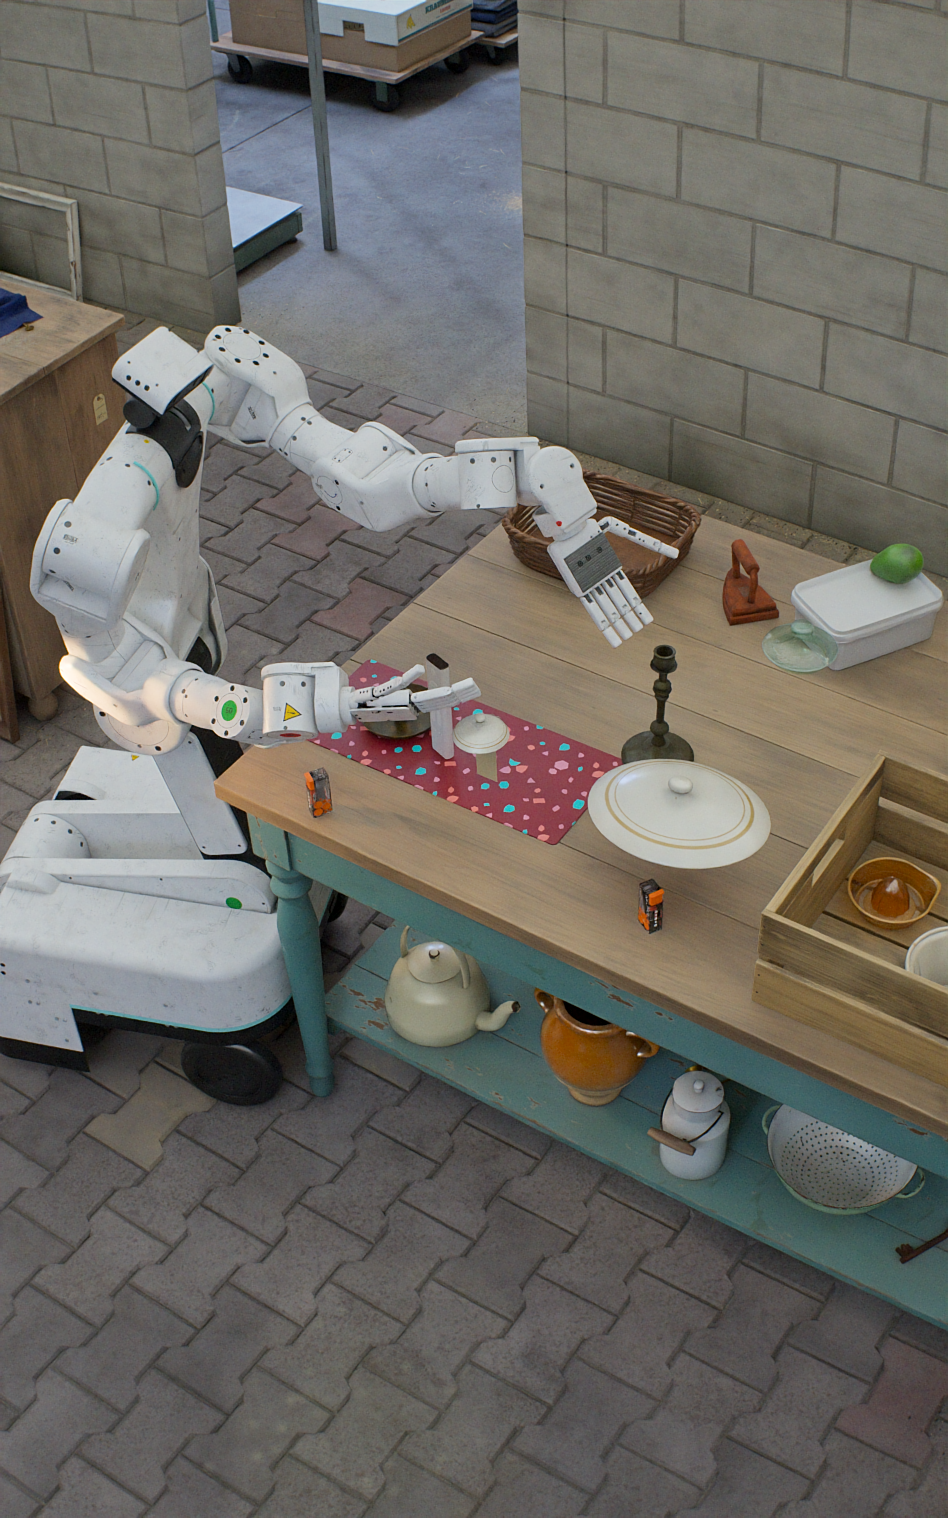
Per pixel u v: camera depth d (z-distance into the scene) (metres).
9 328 3.696
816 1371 2.788
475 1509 2.639
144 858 3.292
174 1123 3.208
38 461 3.689
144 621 2.704
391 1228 3.030
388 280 5.557
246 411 2.719
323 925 3.282
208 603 2.882
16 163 5.367
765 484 4.482
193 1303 2.926
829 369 4.165
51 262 5.557
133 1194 3.093
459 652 2.927
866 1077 2.265
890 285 3.930
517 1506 2.636
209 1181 3.111
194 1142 3.177
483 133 6.424
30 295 3.811
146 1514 2.642
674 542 3.003
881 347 4.044
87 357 3.695
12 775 3.914
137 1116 3.220
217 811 2.991
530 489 2.456
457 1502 2.646
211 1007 3.022
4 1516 2.630
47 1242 3.020
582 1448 2.707
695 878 2.537
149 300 5.399
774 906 2.262
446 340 5.254
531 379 4.723
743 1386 2.777
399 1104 3.233
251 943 3.017
